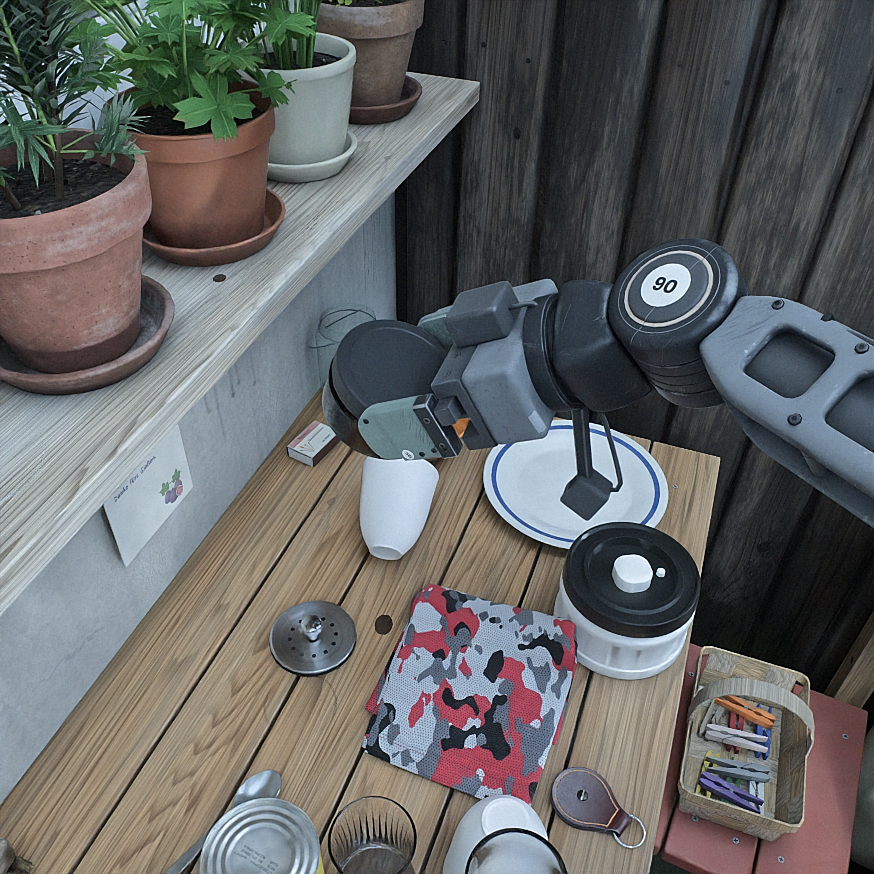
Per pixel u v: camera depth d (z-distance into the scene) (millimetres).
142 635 772
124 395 509
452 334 494
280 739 698
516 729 699
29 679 649
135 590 764
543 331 467
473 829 561
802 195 923
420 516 826
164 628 778
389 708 713
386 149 792
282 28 525
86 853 625
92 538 683
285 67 697
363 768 680
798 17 819
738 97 888
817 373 376
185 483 774
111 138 454
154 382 519
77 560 671
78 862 624
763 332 391
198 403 788
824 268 968
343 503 903
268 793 660
